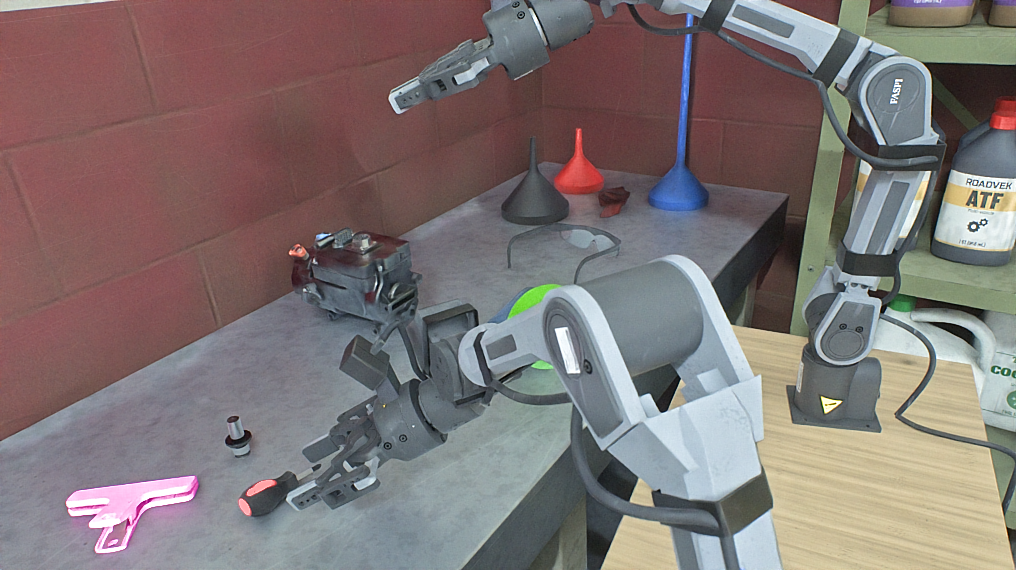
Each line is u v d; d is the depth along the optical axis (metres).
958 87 1.311
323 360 1.034
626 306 0.365
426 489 0.776
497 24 0.709
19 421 0.932
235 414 0.926
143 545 0.729
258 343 1.091
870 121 0.691
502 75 1.660
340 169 1.301
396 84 1.374
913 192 0.733
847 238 0.794
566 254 1.324
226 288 1.151
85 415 0.945
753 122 1.548
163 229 1.039
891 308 1.207
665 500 0.359
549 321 0.390
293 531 0.733
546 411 0.890
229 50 1.064
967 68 1.292
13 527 0.765
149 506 0.775
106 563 0.710
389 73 1.352
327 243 1.086
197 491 0.797
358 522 0.738
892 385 0.928
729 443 0.341
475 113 1.605
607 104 1.732
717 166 1.635
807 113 1.477
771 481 0.783
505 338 0.504
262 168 1.159
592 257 1.184
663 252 1.306
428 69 0.765
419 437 0.690
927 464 0.793
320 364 1.024
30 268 0.902
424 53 1.421
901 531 0.710
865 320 0.784
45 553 0.728
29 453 0.879
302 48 1.173
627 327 0.361
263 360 1.044
